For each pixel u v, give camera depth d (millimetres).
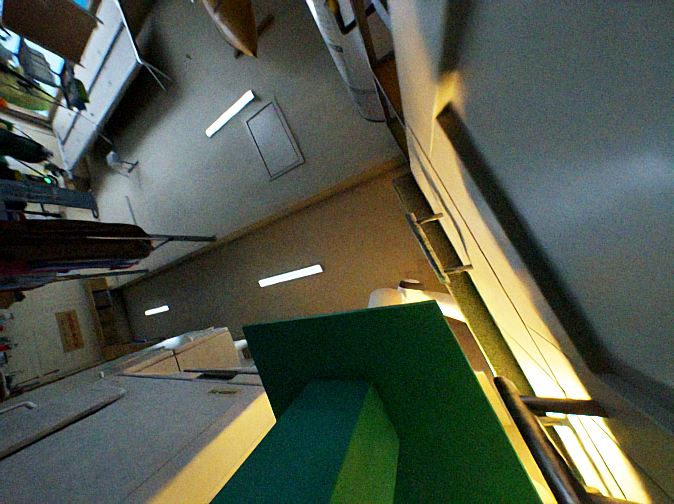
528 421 103
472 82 83
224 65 3179
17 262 1529
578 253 75
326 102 2432
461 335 1713
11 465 490
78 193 1745
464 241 214
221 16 2529
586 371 100
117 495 330
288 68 2644
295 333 300
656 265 51
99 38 4024
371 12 693
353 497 148
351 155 2334
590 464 188
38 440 621
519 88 63
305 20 2485
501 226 109
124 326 5422
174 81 3816
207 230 3663
